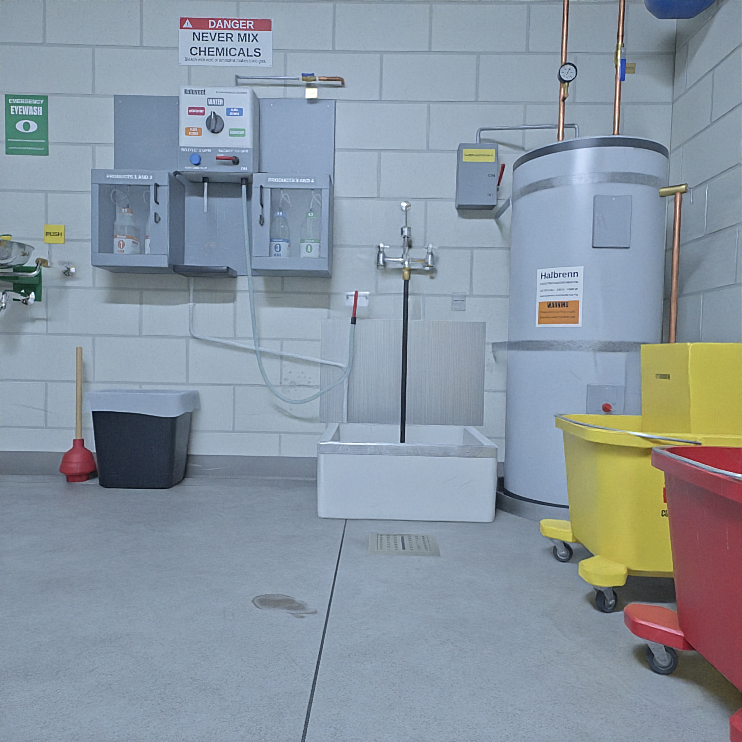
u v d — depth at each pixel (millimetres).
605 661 1123
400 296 2603
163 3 2587
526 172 2152
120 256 2403
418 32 2571
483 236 2590
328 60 2581
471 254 2595
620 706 982
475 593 1422
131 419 2372
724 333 2132
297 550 1699
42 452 2648
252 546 1727
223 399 2630
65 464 2490
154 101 2587
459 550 1730
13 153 2613
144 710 943
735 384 1355
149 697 977
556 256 2051
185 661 1089
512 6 2561
